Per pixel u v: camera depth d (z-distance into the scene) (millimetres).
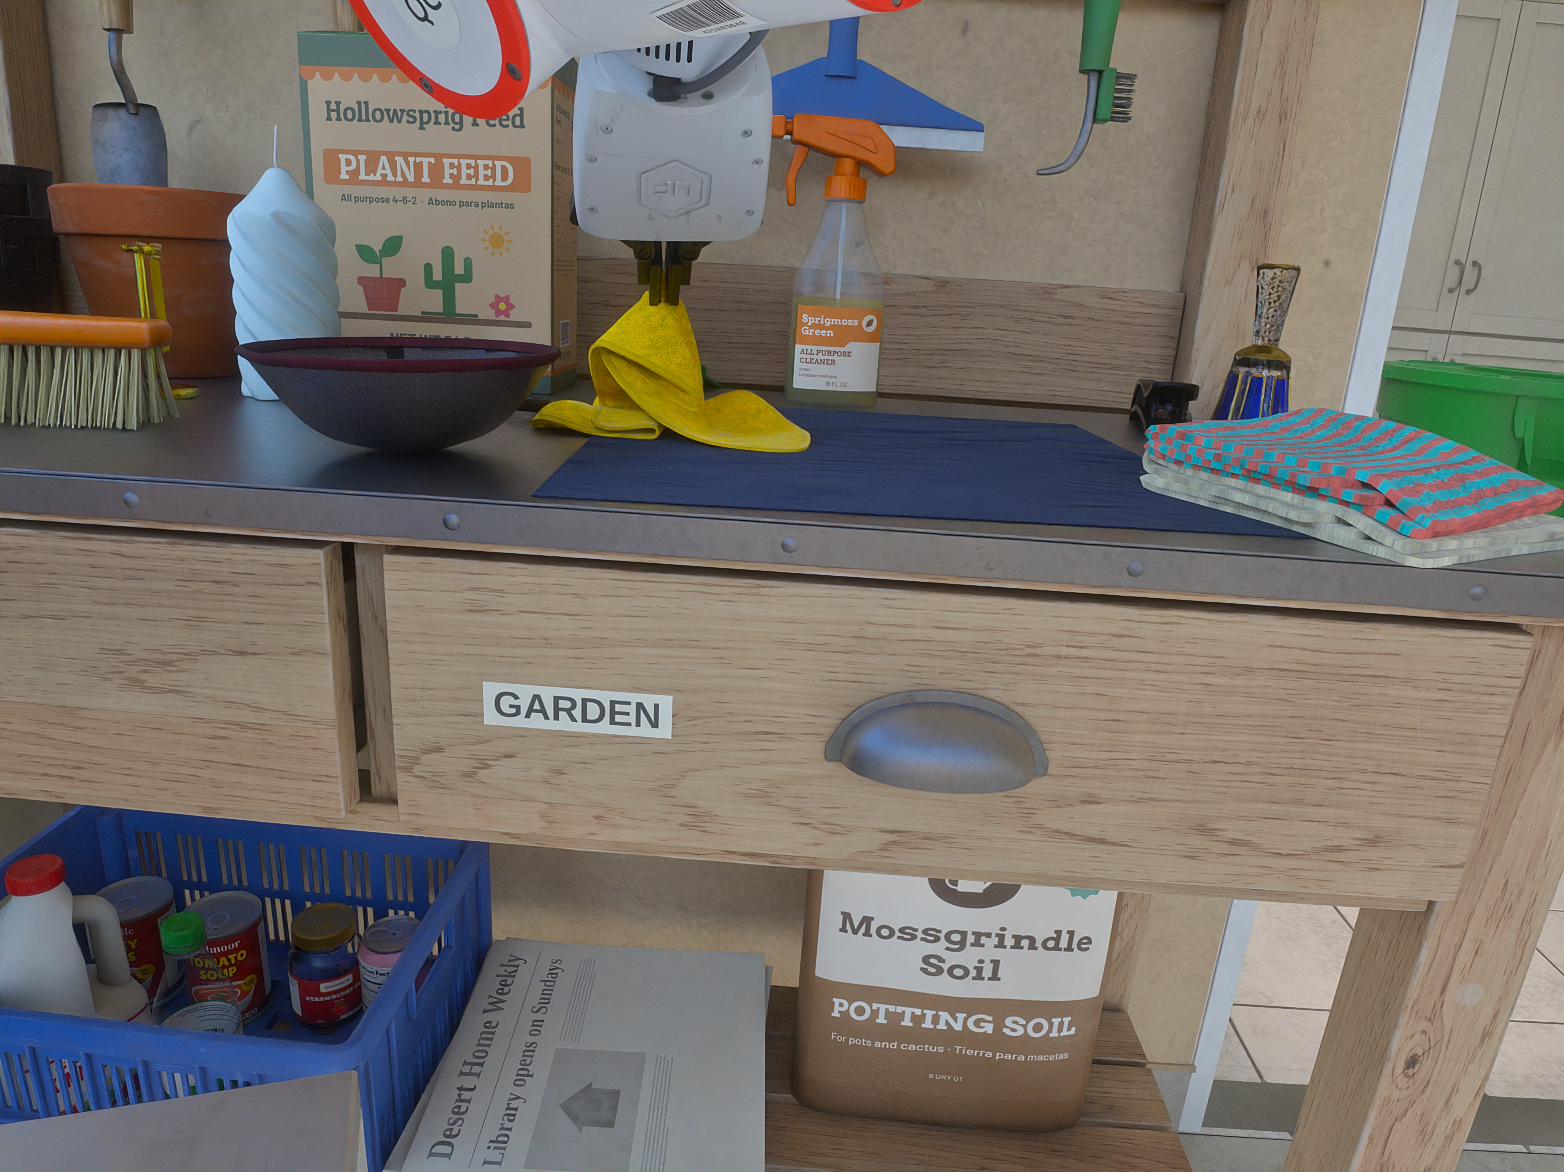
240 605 460
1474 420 2478
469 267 763
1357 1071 545
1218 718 450
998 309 906
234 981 943
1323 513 449
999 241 919
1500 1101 1263
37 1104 726
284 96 914
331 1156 315
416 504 435
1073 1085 894
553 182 747
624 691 462
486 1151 767
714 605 447
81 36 907
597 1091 832
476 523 436
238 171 936
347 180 749
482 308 771
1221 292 858
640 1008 931
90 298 741
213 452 499
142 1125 320
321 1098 337
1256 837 466
